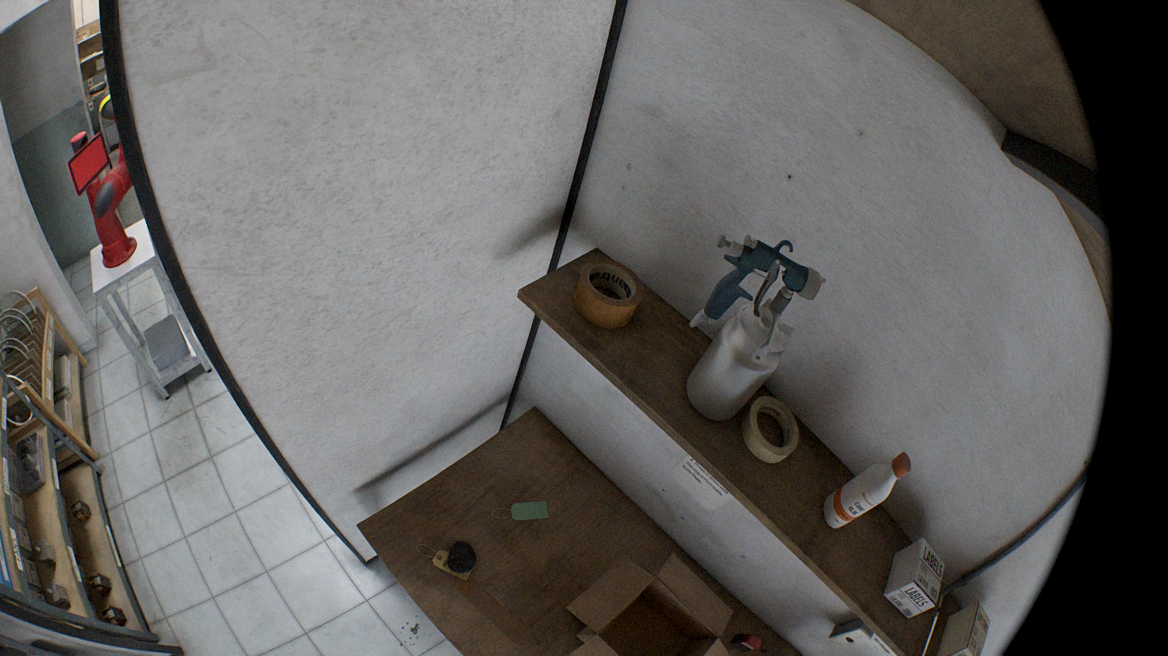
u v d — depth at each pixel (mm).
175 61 228
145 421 1669
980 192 203
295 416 616
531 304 658
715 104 485
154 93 231
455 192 562
